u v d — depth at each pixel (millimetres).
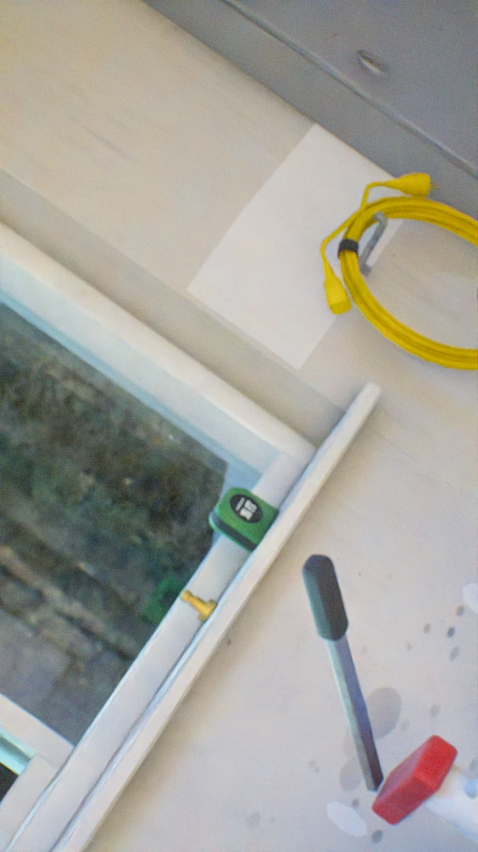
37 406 10524
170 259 2679
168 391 2732
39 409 10283
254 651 2407
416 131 2839
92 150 2730
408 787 2011
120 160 2739
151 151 2768
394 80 2868
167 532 10197
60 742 2370
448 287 2840
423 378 2733
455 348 2678
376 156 2900
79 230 2667
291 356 2667
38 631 9819
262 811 2297
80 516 9789
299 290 2734
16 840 2271
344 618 1930
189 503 10072
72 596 9829
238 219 2761
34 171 2673
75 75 2791
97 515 9912
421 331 2777
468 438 2707
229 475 7345
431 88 2888
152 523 10105
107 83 2806
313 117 2907
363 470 2612
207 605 2445
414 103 2858
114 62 2832
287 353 2668
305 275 2752
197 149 2802
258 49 2871
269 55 2869
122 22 2880
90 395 10536
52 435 10240
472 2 3027
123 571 9933
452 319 2811
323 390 2658
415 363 2742
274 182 2822
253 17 2841
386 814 2063
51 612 9556
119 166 2732
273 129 2877
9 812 2298
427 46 2934
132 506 9842
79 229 2666
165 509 10156
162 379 2721
